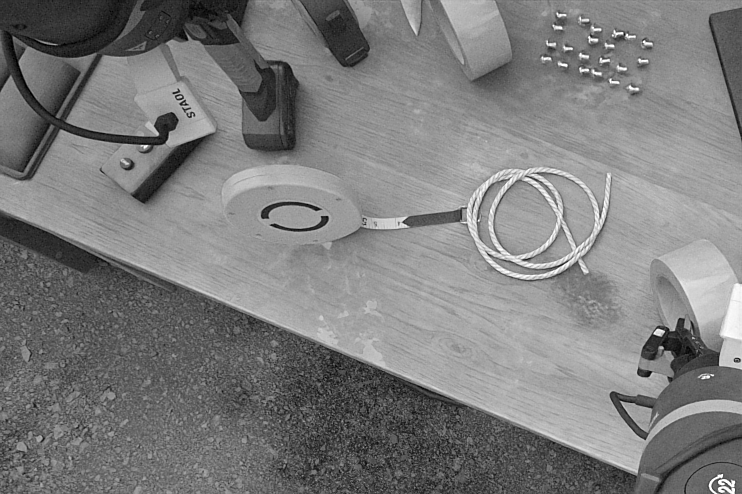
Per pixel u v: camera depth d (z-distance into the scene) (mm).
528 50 747
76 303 1623
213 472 1562
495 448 1569
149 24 413
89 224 718
